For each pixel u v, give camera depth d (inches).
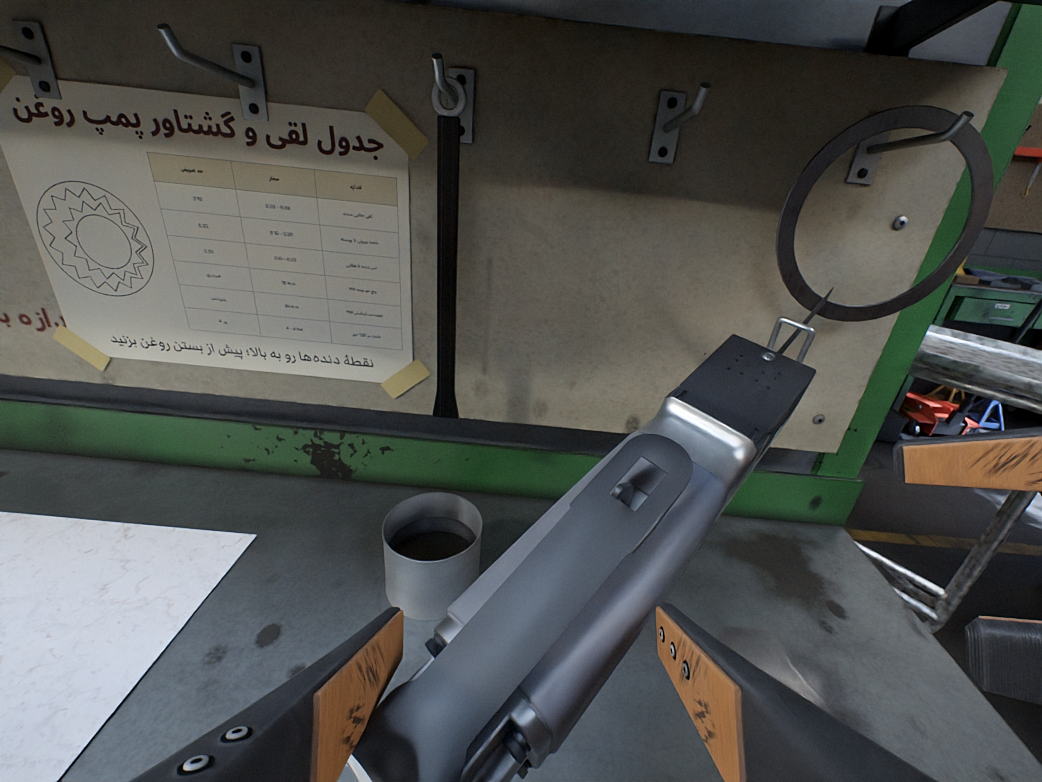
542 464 18.18
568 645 4.26
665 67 11.86
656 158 12.69
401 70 12.03
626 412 16.23
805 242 13.62
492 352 15.38
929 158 12.59
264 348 15.48
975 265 111.08
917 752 11.38
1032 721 47.26
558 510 5.35
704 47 11.66
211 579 13.88
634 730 11.22
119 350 15.65
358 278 14.38
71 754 9.69
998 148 13.51
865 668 13.33
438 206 11.83
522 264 14.11
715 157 12.72
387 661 4.25
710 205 13.25
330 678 3.16
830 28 12.52
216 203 13.53
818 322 14.65
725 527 18.38
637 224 13.52
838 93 12.00
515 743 3.86
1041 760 43.88
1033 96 12.94
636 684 12.26
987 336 119.08
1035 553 71.58
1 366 16.08
